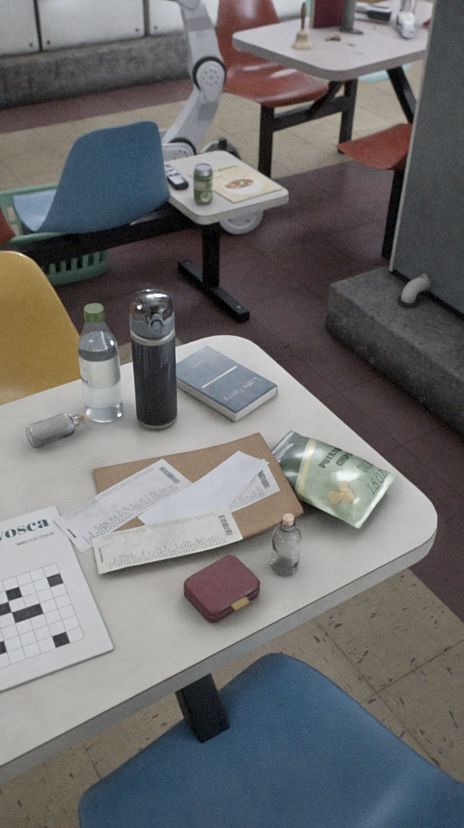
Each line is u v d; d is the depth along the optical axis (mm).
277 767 1210
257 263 3309
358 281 2838
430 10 3629
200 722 1223
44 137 4331
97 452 1306
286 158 4173
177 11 5013
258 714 1261
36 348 1764
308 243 3453
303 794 1186
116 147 2291
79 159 2274
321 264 3313
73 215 2416
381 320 2648
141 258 3322
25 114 4597
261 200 2717
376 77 3810
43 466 1278
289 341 2874
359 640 1909
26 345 1753
